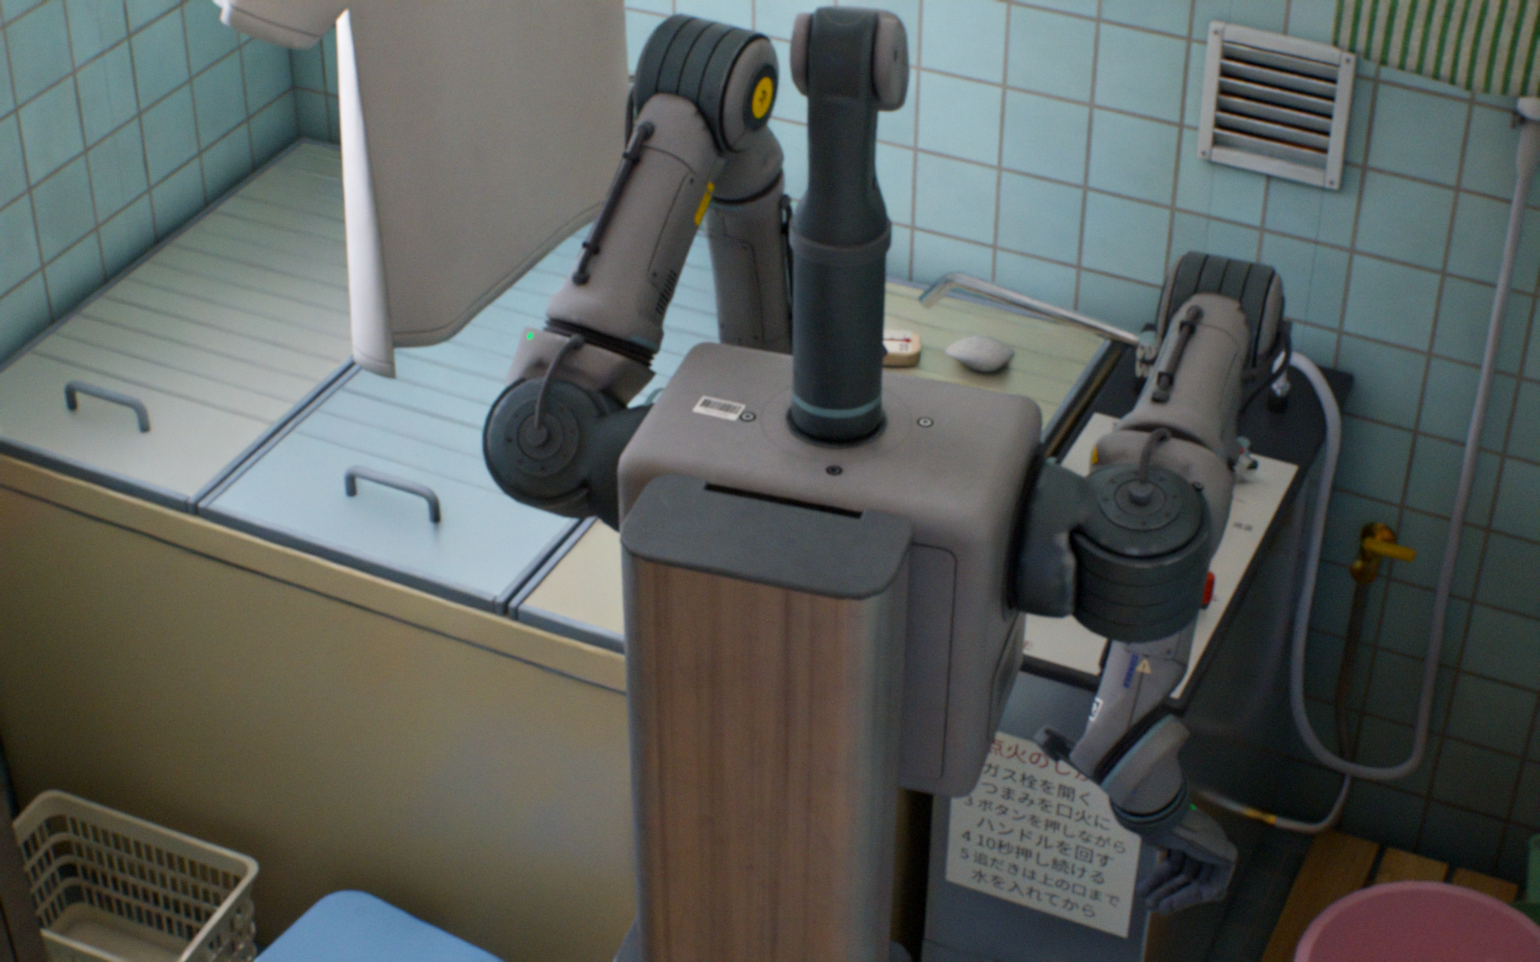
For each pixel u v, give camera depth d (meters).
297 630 2.460
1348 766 2.779
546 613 2.290
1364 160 2.468
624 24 2.298
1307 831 2.815
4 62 2.545
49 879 2.761
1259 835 2.883
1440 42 1.744
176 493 2.446
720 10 2.724
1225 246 2.596
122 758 2.728
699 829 1.621
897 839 2.386
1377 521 2.691
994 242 2.727
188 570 2.490
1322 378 2.477
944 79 2.643
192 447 2.519
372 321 2.100
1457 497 2.576
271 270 2.814
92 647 2.640
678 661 1.543
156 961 2.771
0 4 2.513
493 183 2.168
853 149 1.504
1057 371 2.639
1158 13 2.486
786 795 1.579
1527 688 2.715
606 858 2.431
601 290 1.734
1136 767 1.841
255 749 2.600
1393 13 1.749
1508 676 2.719
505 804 2.457
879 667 1.513
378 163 2.057
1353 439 2.650
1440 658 2.748
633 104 1.811
